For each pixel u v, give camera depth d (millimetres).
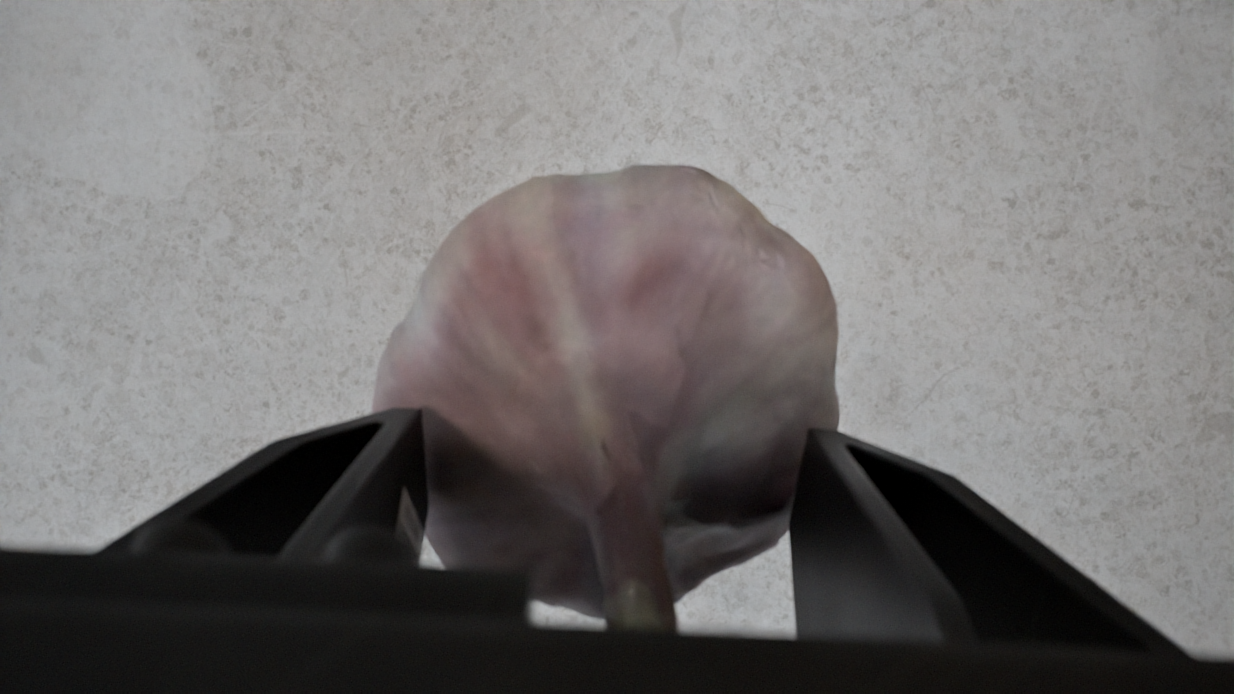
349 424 93
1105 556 421
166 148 427
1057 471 421
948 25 420
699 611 424
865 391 422
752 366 102
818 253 422
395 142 425
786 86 422
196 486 427
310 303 426
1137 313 420
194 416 427
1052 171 420
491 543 107
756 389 103
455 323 103
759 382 103
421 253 425
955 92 420
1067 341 420
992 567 85
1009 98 420
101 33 427
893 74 421
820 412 108
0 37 428
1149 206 419
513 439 100
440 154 425
